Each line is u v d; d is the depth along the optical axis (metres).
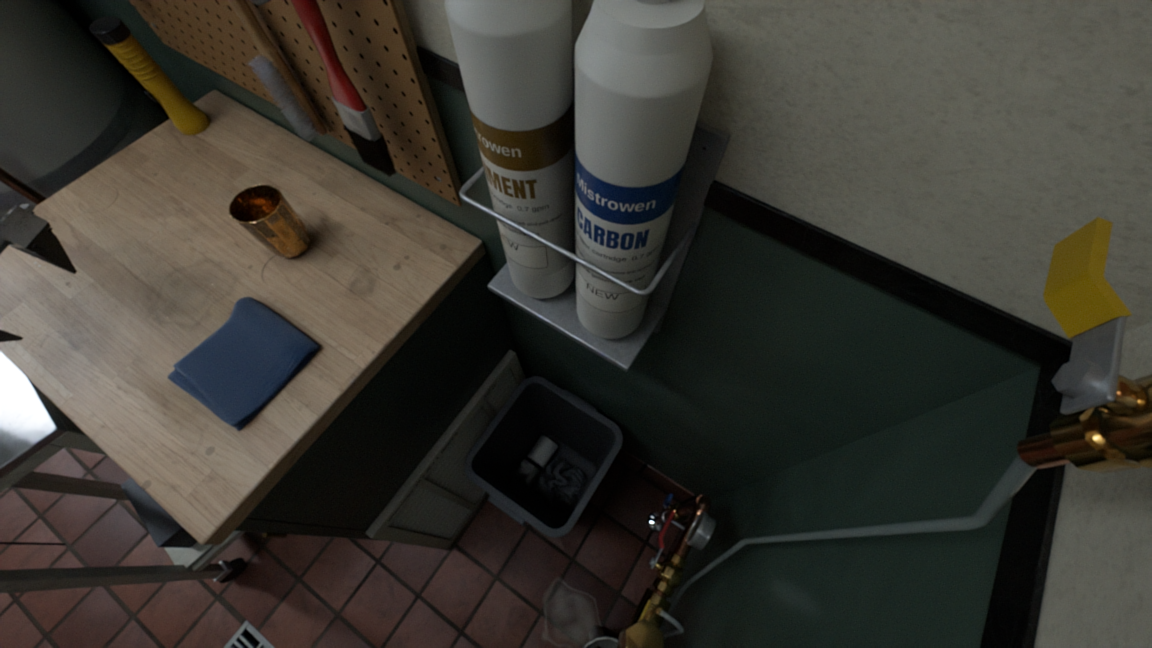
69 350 0.658
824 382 0.522
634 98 0.257
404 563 1.338
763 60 0.291
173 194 0.790
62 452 1.481
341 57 0.522
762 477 0.870
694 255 0.478
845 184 0.324
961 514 0.341
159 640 1.255
